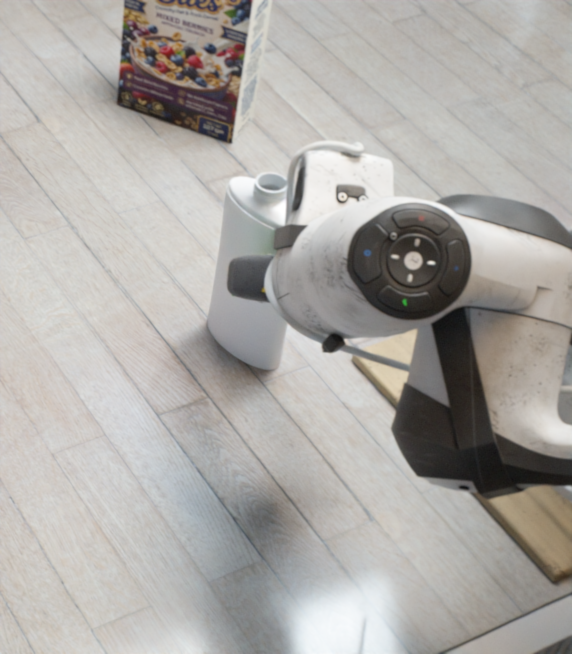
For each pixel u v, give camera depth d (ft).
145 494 3.661
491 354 2.720
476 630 3.359
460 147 4.723
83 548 3.538
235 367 3.987
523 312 2.707
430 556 3.516
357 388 3.928
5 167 4.642
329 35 5.212
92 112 4.862
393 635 3.351
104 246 4.359
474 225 2.670
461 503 3.636
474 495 3.655
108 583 3.462
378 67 5.062
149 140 4.747
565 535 3.515
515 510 3.572
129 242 4.372
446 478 2.798
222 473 3.710
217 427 3.826
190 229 4.417
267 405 3.883
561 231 2.740
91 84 4.982
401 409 2.866
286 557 3.516
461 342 2.743
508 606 3.408
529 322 2.710
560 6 5.368
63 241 4.376
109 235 4.396
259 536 3.563
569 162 4.666
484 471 2.732
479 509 3.622
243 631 3.361
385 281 2.602
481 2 5.384
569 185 4.578
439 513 3.613
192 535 3.566
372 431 3.814
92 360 4.008
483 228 2.680
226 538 3.559
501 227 2.721
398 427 2.857
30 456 3.754
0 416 3.856
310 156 3.084
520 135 4.772
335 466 3.726
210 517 3.606
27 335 4.080
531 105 4.898
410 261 2.597
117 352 4.030
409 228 2.593
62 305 4.170
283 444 3.782
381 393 3.915
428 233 2.588
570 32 5.237
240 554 3.523
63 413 3.863
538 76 5.027
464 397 2.730
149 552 3.528
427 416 2.783
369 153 4.697
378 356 3.025
